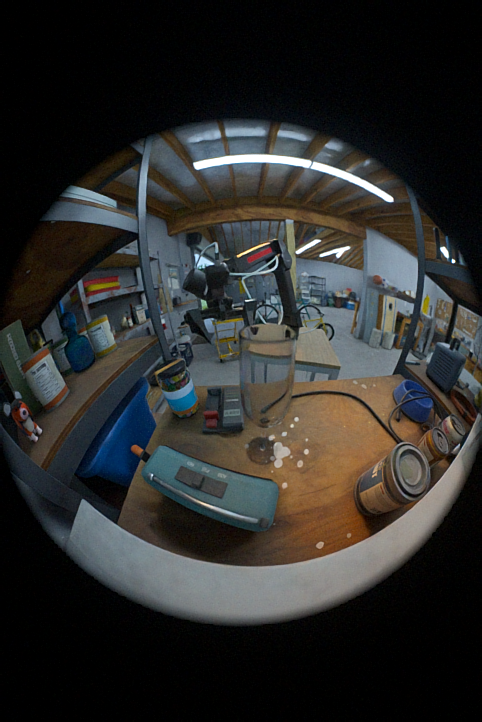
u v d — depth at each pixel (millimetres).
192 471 133
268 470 206
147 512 134
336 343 2573
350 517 104
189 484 120
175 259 2288
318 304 7187
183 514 143
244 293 7647
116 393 210
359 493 122
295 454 224
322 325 2495
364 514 97
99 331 265
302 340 651
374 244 1455
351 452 199
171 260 2149
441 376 176
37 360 80
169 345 1694
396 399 257
